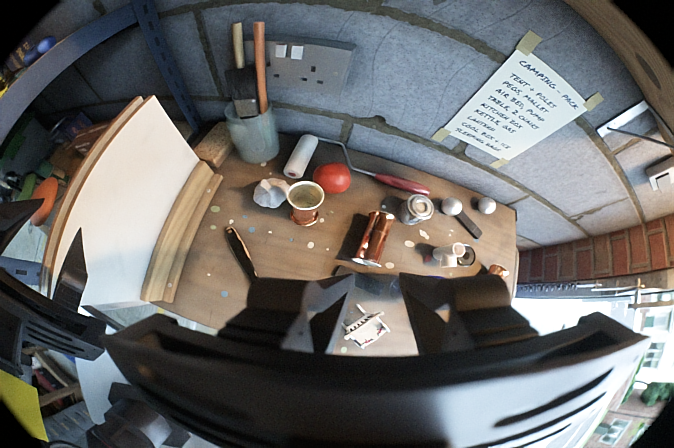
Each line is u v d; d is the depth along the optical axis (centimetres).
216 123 38.6
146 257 24.0
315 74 21.4
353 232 36.8
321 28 15.8
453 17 10.2
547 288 47.7
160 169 21.9
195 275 30.8
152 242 24.8
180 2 7.9
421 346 7.7
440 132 30.5
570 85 10.6
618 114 8.1
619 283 26.2
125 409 14.1
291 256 34.2
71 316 5.6
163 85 26.0
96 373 18.2
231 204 34.8
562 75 10.1
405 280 11.3
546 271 58.1
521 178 33.8
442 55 16.3
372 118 32.0
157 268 25.5
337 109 31.5
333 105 30.7
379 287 34.1
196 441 18.7
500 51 12.2
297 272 33.7
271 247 34.0
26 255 69.3
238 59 18.0
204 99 31.4
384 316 33.7
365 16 13.1
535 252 66.5
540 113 17.8
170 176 24.6
